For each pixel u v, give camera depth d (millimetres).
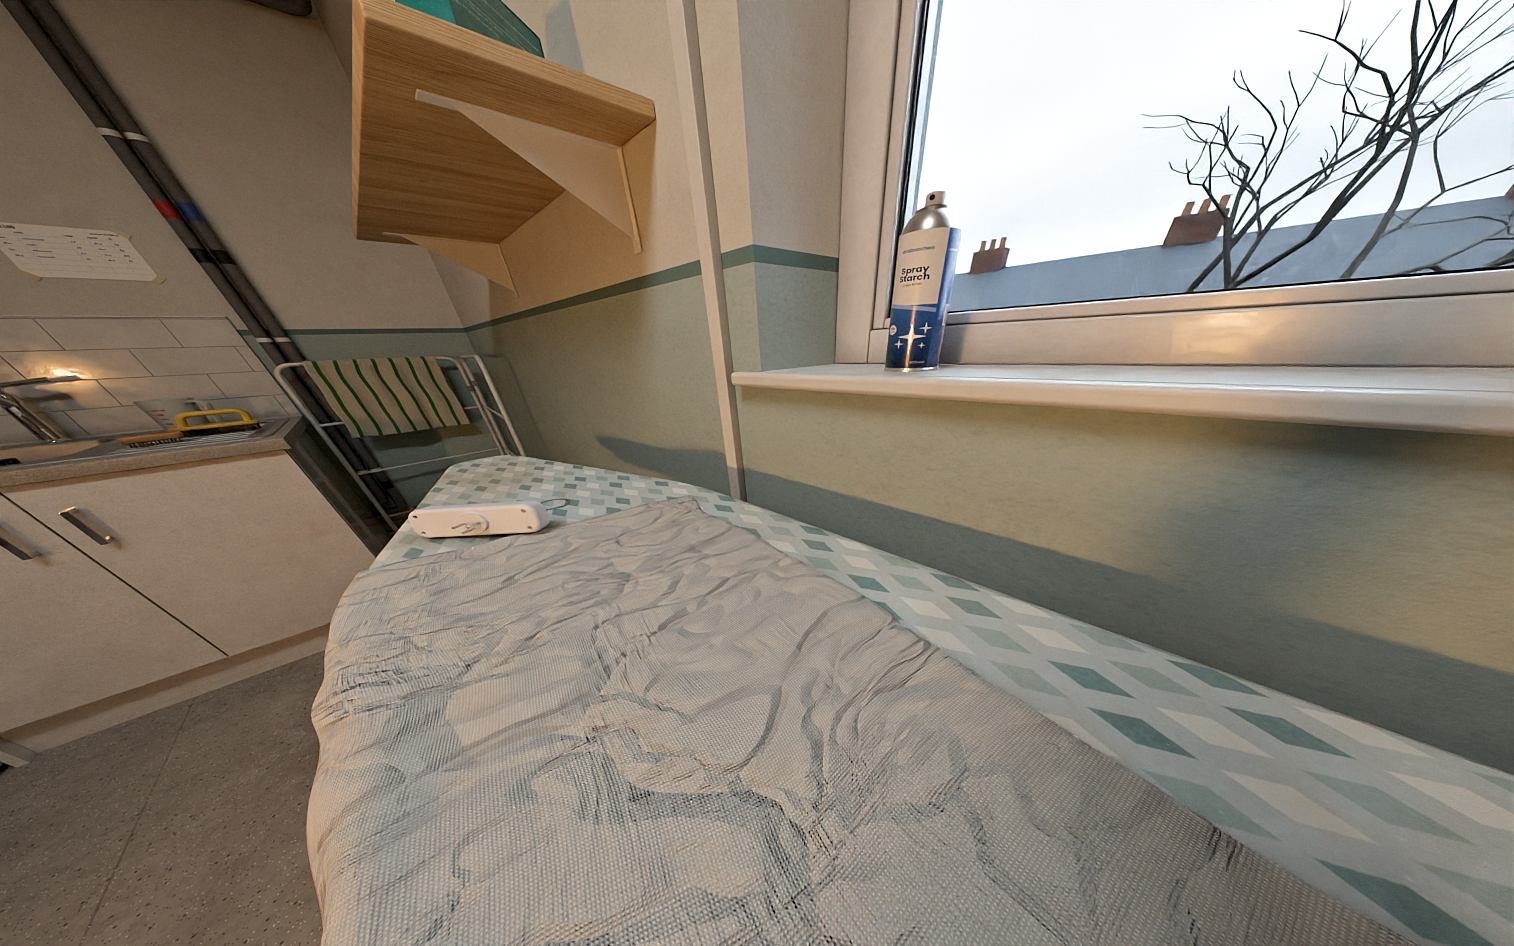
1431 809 151
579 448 1248
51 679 913
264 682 1161
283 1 1065
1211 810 153
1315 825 147
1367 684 265
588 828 155
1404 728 262
